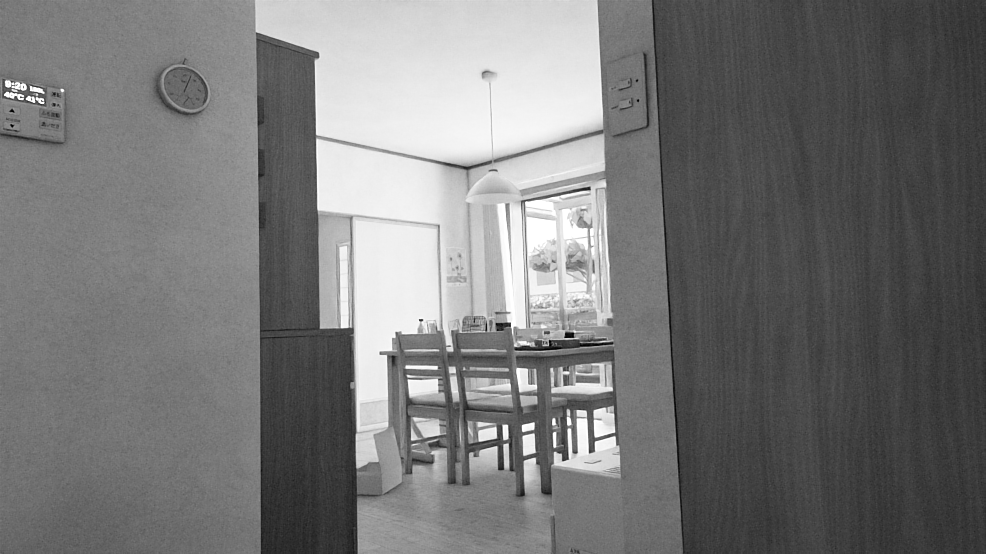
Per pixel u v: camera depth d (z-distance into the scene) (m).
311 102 2.360
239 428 1.859
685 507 1.021
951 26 0.804
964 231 0.788
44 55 1.589
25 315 1.520
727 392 0.980
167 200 1.765
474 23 3.614
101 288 1.635
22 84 1.536
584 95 4.827
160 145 1.764
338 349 2.361
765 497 0.938
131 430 1.660
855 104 0.873
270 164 2.224
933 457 0.803
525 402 3.619
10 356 1.494
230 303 1.868
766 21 0.957
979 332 0.776
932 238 0.810
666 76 1.066
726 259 0.987
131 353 1.673
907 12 0.836
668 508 1.041
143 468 1.673
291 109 2.299
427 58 4.059
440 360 3.770
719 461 0.986
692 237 1.026
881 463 0.840
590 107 5.104
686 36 1.044
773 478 0.931
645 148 1.088
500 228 6.329
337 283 8.530
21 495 1.490
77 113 1.629
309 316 2.286
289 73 2.305
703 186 1.016
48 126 1.565
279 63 2.280
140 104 1.736
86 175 1.632
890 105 0.845
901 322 0.829
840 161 0.883
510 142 6.001
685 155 1.038
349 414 2.374
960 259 0.790
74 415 1.574
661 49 1.074
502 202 4.479
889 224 0.842
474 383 4.909
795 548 0.909
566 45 3.945
